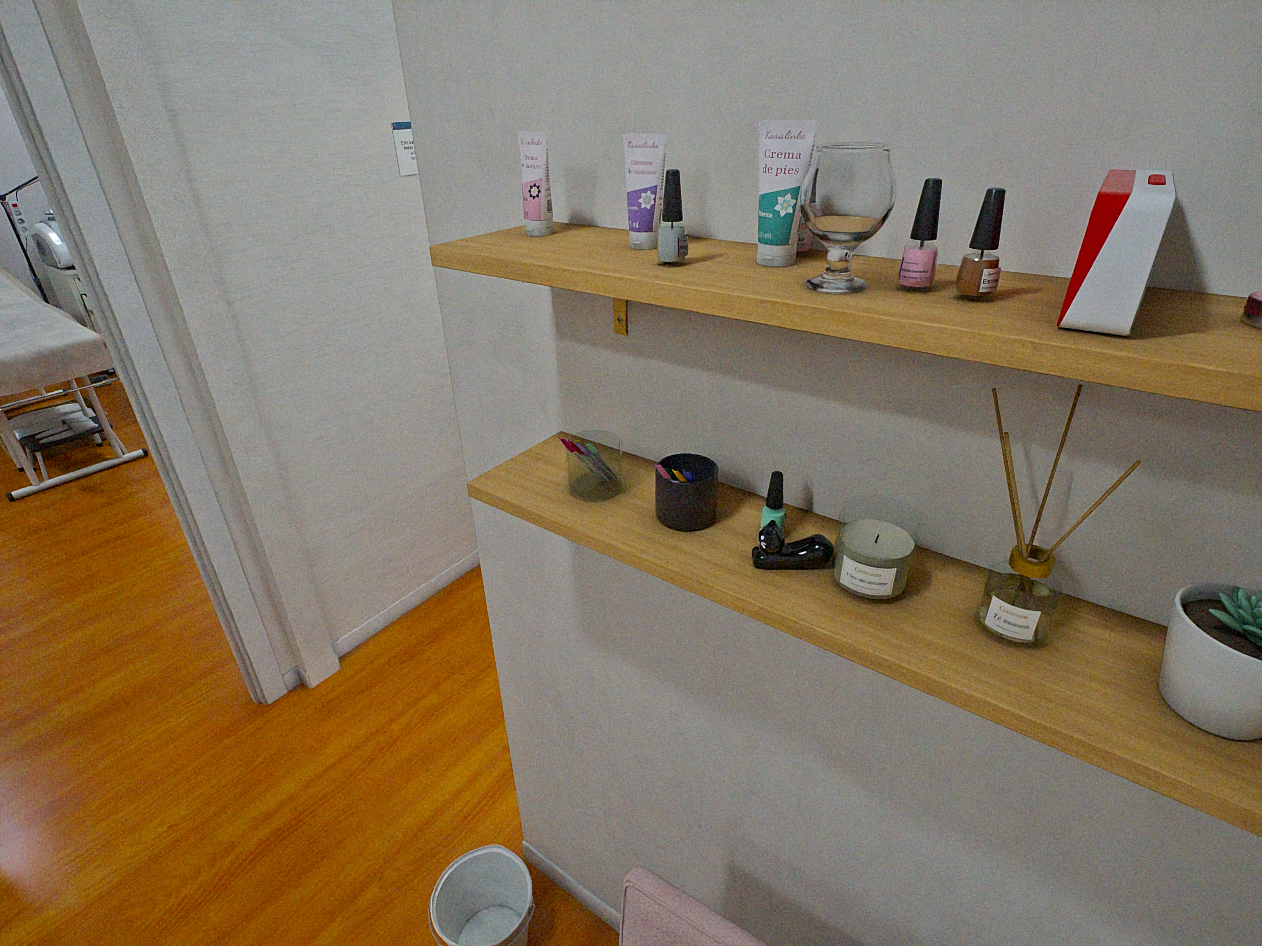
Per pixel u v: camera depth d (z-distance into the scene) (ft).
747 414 2.684
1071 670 1.935
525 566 4.061
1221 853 2.269
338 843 6.021
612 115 2.505
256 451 6.352
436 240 3.357
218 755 6.857
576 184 2.725
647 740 4.039
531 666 4.502
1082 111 1.715
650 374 2.894
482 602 8.824
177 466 5.983
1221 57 1.535
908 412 2.296
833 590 2.264
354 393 7.238
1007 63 1.765
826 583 2.297
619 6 2.321
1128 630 2.069
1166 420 1.873
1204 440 1.841
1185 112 1.606
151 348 5.572
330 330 6.822
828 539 2.356
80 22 4.604
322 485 7.234
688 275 1.988
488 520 4.098
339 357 6.983
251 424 6.244
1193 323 1.503
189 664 7.972
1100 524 2.081
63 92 4.713
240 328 6.124
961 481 2.283
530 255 2.280
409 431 7.960
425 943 5.296
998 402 2.113
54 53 4.648
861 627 2.107
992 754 2.647
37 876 5.822
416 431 8.043
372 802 6.363
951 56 1.830
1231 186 1.610
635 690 3.904
